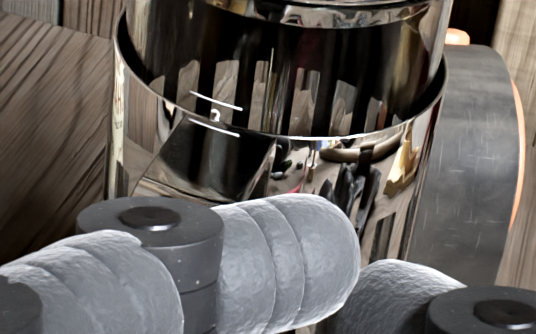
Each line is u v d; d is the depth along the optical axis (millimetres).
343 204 279
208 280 187
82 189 428
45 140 449
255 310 193
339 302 205
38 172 433
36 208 416
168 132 275
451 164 376
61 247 176
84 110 469
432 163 375
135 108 281
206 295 187
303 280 197
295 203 203
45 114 463
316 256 199
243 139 264
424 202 377
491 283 392
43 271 167
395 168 283
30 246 400
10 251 396
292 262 196
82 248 177
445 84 294
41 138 450
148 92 275
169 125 274
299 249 198
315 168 271
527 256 430
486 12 597
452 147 376
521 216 449
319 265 199
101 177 436
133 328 171
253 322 194
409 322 205
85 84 483
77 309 165
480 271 388
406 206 295
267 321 196
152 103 275
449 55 397
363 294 214
